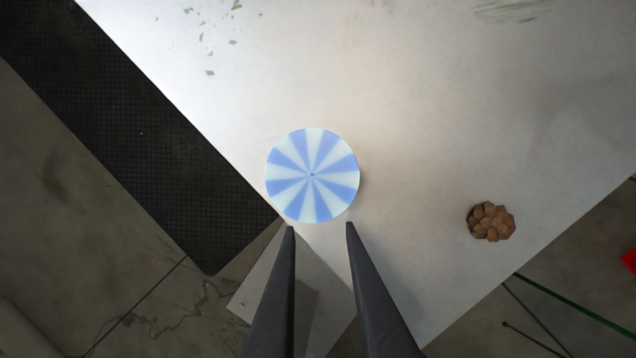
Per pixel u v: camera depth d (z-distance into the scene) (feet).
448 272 1.038
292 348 0.468
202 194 4.111
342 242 1.056
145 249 4.268
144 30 1.045
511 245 1.016
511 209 1.006
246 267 4.184
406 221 1.034
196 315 4.295
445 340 4.069
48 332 4.484
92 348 4.454
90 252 4.331
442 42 0.979
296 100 1.027
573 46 0.952
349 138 1.025
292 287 0.529
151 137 4.097
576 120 0.970
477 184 1.008
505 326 3.955
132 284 4.326
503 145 0.992
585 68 0.955
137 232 4.256
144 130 4.096
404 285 1.053
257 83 1.032
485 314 4.002
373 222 1.043
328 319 4.117
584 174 0.981
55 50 4.093
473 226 0.994
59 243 4.354
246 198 4.072
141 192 4.171
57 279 4.403
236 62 1.031
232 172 4.056
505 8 0.957
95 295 4.381
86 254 4.338
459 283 1.039
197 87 1.048
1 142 4.291
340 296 4.079
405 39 0.986
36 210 4.338
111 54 4.042
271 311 0.469
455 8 0.968
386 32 0.989
